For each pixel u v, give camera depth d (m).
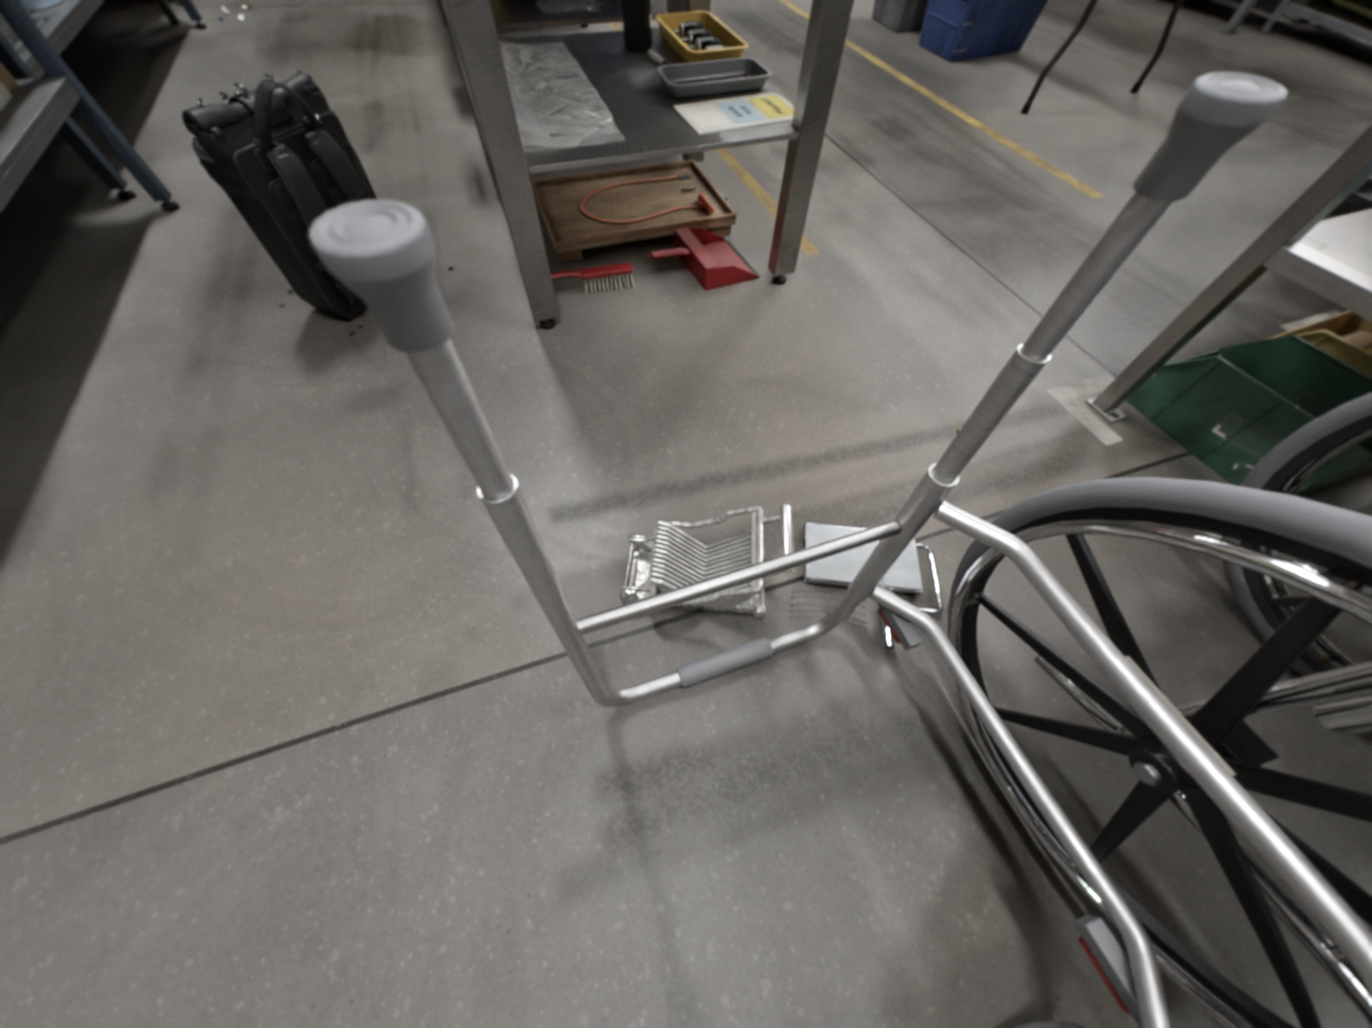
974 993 0.653
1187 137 0.280
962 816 0.758
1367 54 2.684
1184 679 0.882
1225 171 1.960
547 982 0.648
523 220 1.140
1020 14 2.584
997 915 0.696
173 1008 0.638
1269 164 1.987
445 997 0.641
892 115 2.272
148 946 0.669
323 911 0.685
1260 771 0.465
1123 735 0.579
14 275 1.447
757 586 0.799
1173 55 2.668
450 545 1.001
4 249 1.513
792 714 0.835
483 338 1.360
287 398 1.218
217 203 1.706
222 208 1.690
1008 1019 0.642
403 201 1.761
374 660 0.871
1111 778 0.793
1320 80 2.463
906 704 0.847
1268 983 0.671
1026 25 2.638
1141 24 2.953
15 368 1.247
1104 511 0.520
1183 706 0.558
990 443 1.182
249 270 1.505
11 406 1.179
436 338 0.215
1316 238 0.922
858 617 0.933
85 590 0.936
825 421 1.211
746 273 1.512
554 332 1.380
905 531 0.611
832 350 1.360
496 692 0.845
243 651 0.877
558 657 0.881
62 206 1.652
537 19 1.614
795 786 0.775
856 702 0.847
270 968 0.656
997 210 1.805
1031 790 0.600
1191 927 0.698
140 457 1.108
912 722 0.831
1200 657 0.904
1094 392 1.285
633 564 0.974
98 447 1.120
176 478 1.079
